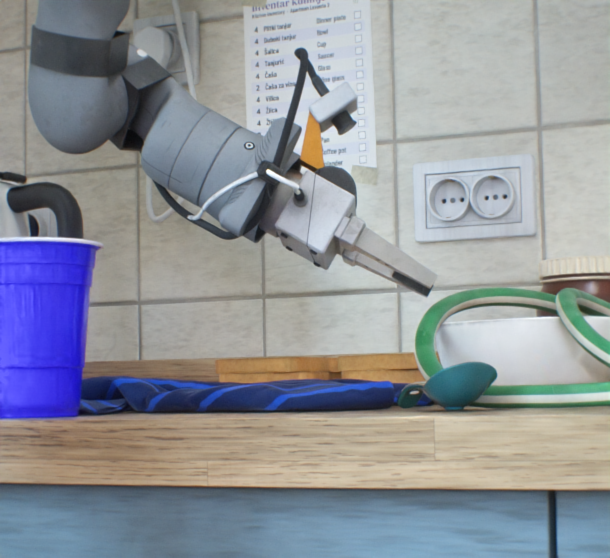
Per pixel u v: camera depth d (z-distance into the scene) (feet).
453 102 4.493
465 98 4.477
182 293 4.853
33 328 2.850
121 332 4.944
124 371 4.868
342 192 3.239
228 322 4.773
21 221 4.117
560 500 2.370
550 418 2.255
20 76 5.199
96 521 2.743
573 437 2.238
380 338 4.542
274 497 2.589
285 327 4.684
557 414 2.265
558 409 2.689
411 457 2.348
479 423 2.303
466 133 4.476
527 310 4.348
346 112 3.393
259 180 3.148
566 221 4.315
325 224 3.231
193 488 2.660
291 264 4.691
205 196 3.329
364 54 4.629
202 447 2.511
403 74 4.570
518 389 2.732
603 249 4.262
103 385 3.298
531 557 2.383
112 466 2.586
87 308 2.960
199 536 2.648
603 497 2.340
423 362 3.040
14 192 4.061
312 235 3.229
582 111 4.317
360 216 4.599
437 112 4.513
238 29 4.833
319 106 3.355
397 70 4.580
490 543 2.415
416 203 4.485
